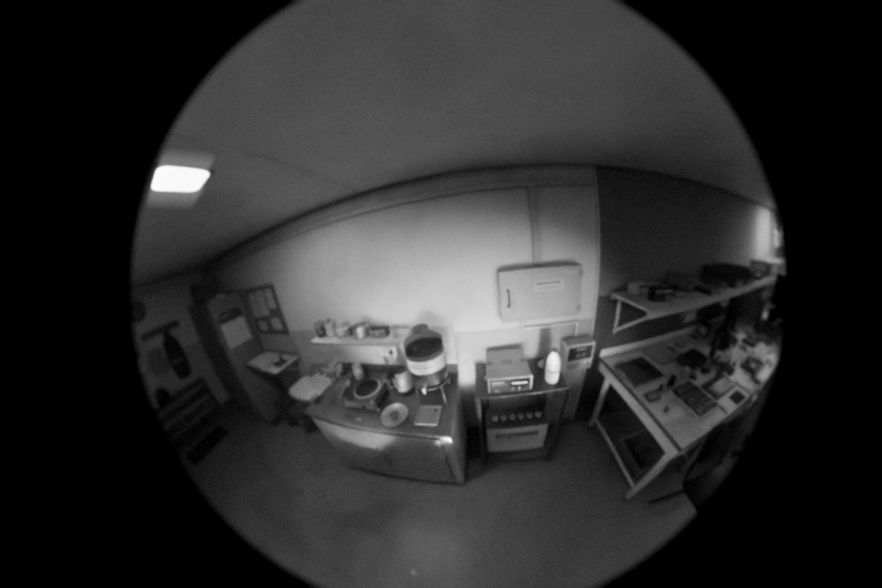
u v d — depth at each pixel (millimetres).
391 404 1098
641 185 881
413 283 1221
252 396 1335
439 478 1047
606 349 1222
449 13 145
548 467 1096
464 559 534
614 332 1176
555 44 199
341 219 1136
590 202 970
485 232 1091
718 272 774
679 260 968
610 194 937
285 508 656
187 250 705
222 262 1391
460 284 1193
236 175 397
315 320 1401
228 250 1273
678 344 1018
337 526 666
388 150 644
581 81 297
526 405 1435
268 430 1405
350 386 1282
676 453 410
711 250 882
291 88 214
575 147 703
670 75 150
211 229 666
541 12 128
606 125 480
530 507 824
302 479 973
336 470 1147
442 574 437
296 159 498
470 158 836
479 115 494
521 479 1053
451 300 1229
